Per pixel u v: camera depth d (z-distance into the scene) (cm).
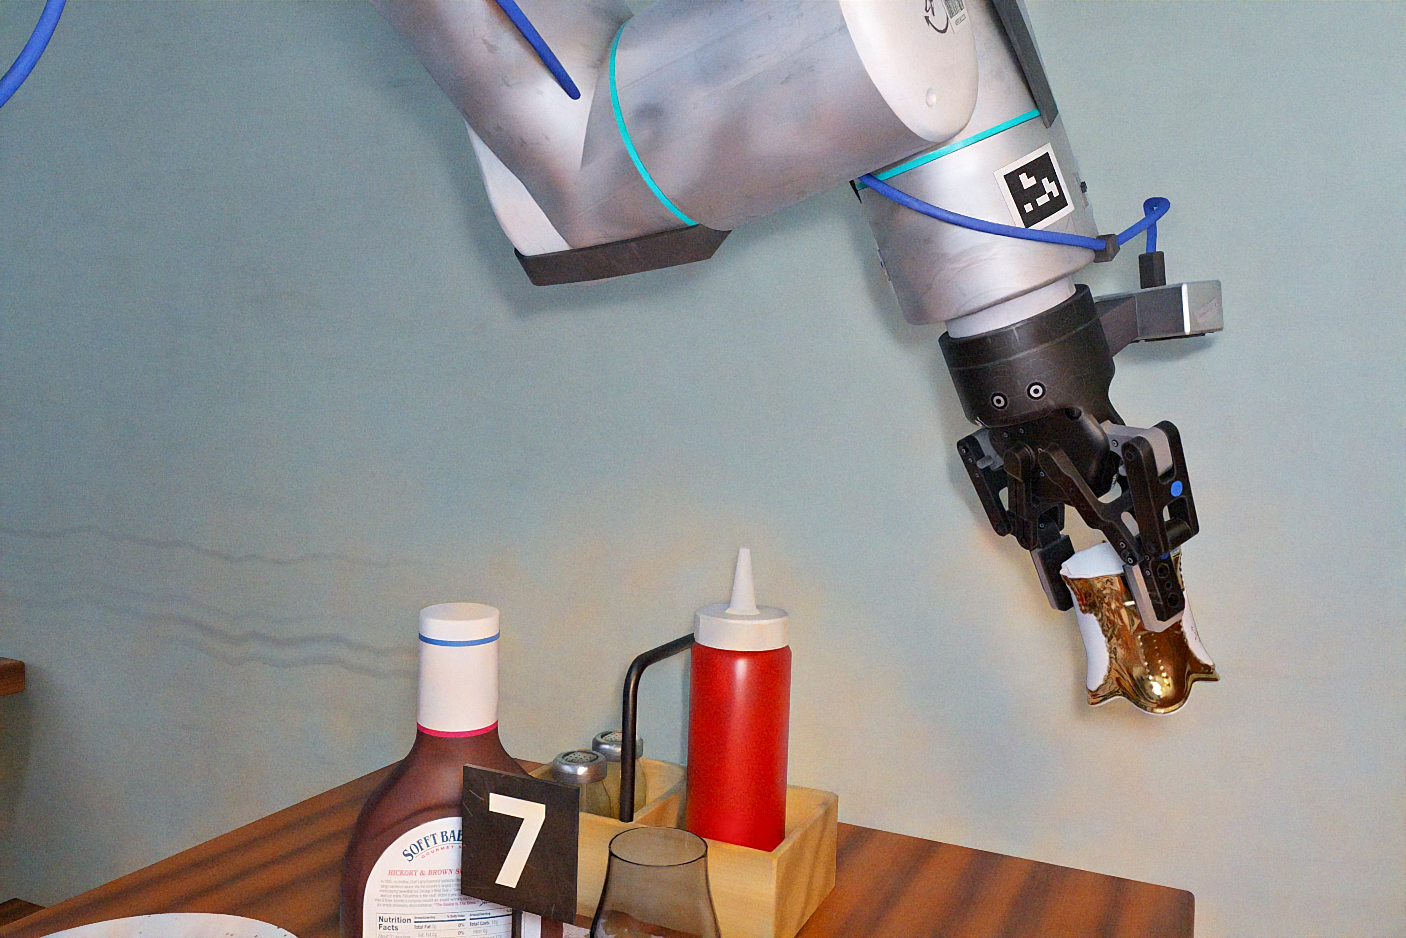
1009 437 56.1
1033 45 47.8
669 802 77.8
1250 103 79.9
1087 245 48.3
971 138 47.0
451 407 111.6
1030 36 48.1
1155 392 83.5
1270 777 81.3
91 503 135.5
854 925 73.7
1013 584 88.6
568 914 47.1
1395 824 78.0
